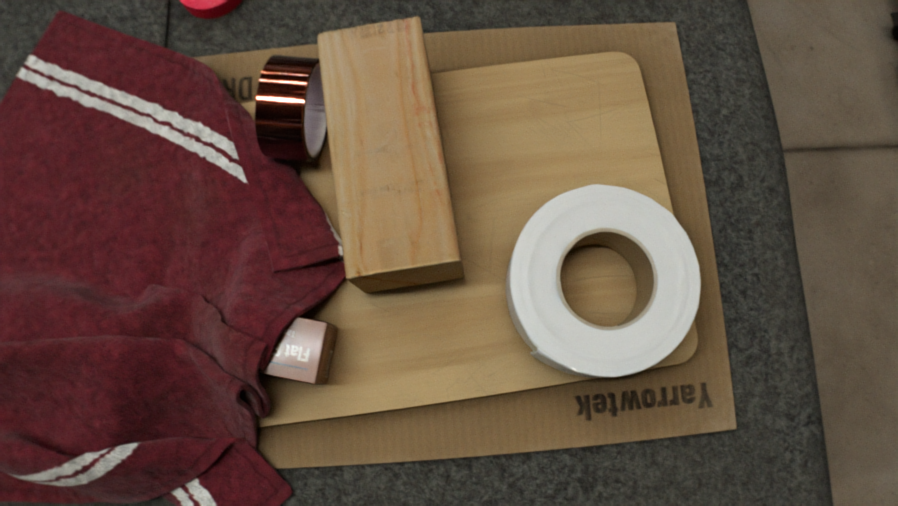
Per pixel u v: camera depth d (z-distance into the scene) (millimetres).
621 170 588
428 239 485
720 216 597
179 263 581
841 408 1341
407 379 556
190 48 630
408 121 502
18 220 590
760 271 588
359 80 509
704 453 559
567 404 563
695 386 565
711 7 636
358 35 516
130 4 634
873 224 1415
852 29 1505
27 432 505
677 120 610
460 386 555
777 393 568
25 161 600
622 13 635
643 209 526
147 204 592
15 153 601
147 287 572
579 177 587
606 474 557
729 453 559
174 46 631
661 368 568
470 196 584
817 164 1440
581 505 552
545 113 598
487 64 619
